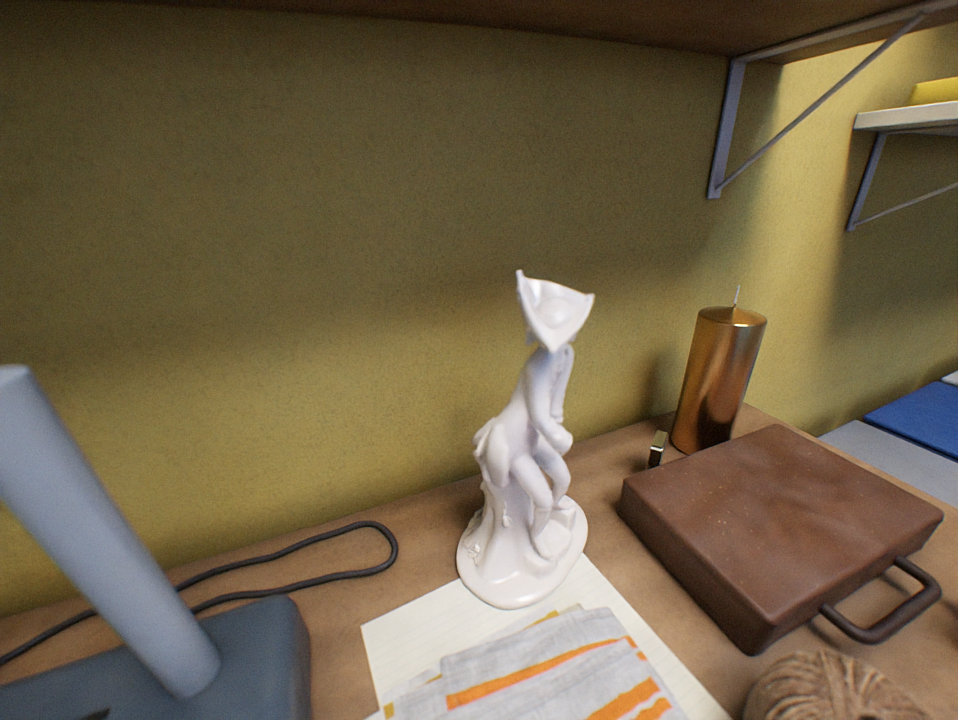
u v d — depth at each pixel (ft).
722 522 1.033
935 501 1.232
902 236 2.131
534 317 0.767
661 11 0.869
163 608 0.598
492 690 0.813
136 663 0.723
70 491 0.472
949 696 0.759
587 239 1.307
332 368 1.146
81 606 1.042
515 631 0.942
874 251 2.071
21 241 0.764
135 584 0.556
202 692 0.677
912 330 2.733
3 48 0.649
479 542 1.127
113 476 1.023
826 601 0.880
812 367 2.319
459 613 1.003
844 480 1.141
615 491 1.377
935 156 1.943
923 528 0.983
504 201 1.141
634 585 1.048
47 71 0.683
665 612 0.974
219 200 0.874
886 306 2.401
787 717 0.611
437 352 1.261
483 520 1.120
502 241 1.191
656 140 1.253
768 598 0.834
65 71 0.692
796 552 0.932
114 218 0.811
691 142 1.309
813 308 2.050
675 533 1.022
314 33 0.816
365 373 1.194
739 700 0.790
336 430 1.234
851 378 2.625
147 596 0.573
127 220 0.821
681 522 1.043
